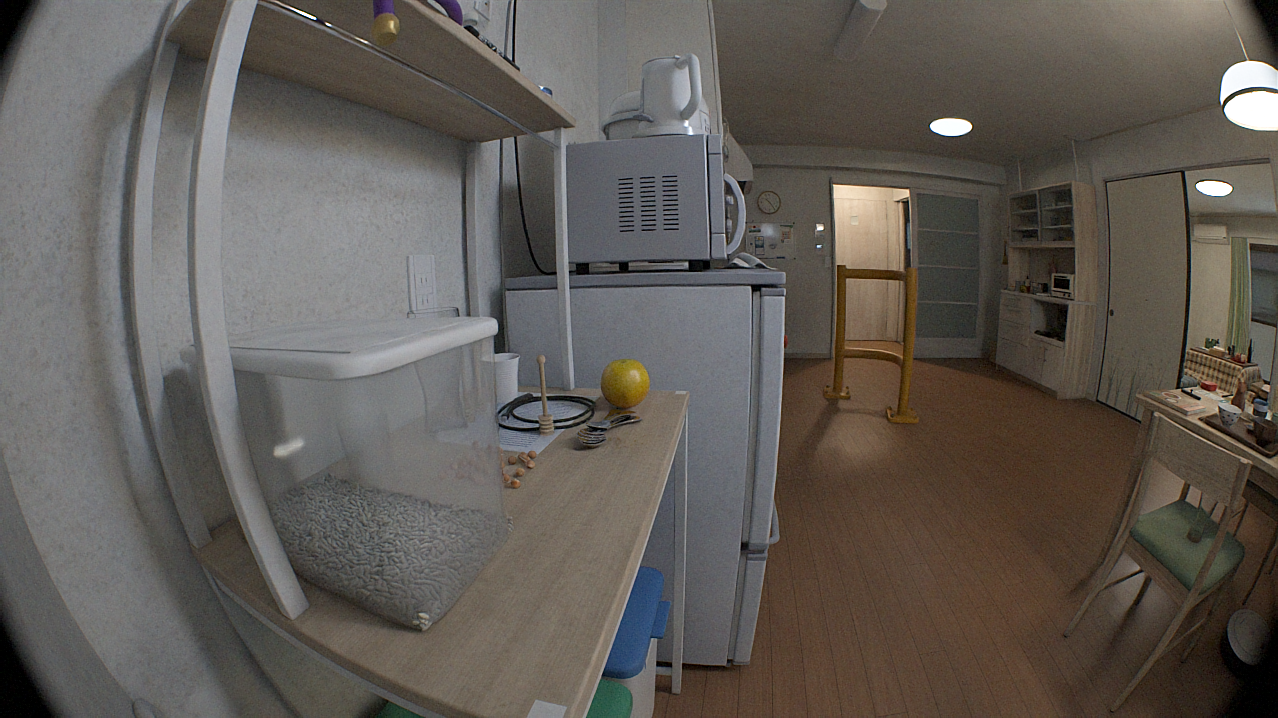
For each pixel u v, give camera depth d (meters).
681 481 0.801
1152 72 0.880
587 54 1.478
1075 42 1.111
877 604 1.161
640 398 0.686
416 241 0.667
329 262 0.483
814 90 2.780
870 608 1.150
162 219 0.232
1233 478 0.238
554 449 0.548
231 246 0.327
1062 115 2.026
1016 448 2.057
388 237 0.598
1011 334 3.534
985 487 1.728
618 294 0.851
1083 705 0.422
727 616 0.938
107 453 0.168
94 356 0.162
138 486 0.198
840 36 1.882
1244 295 1.671
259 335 0.278
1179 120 1.038
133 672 0.107
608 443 0.566
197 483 0.272
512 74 0.493
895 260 5.562
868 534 1.572
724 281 0.808
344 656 0.188
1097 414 2.241
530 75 1.032
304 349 0.203
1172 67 0.700
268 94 0.332
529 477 0.469
